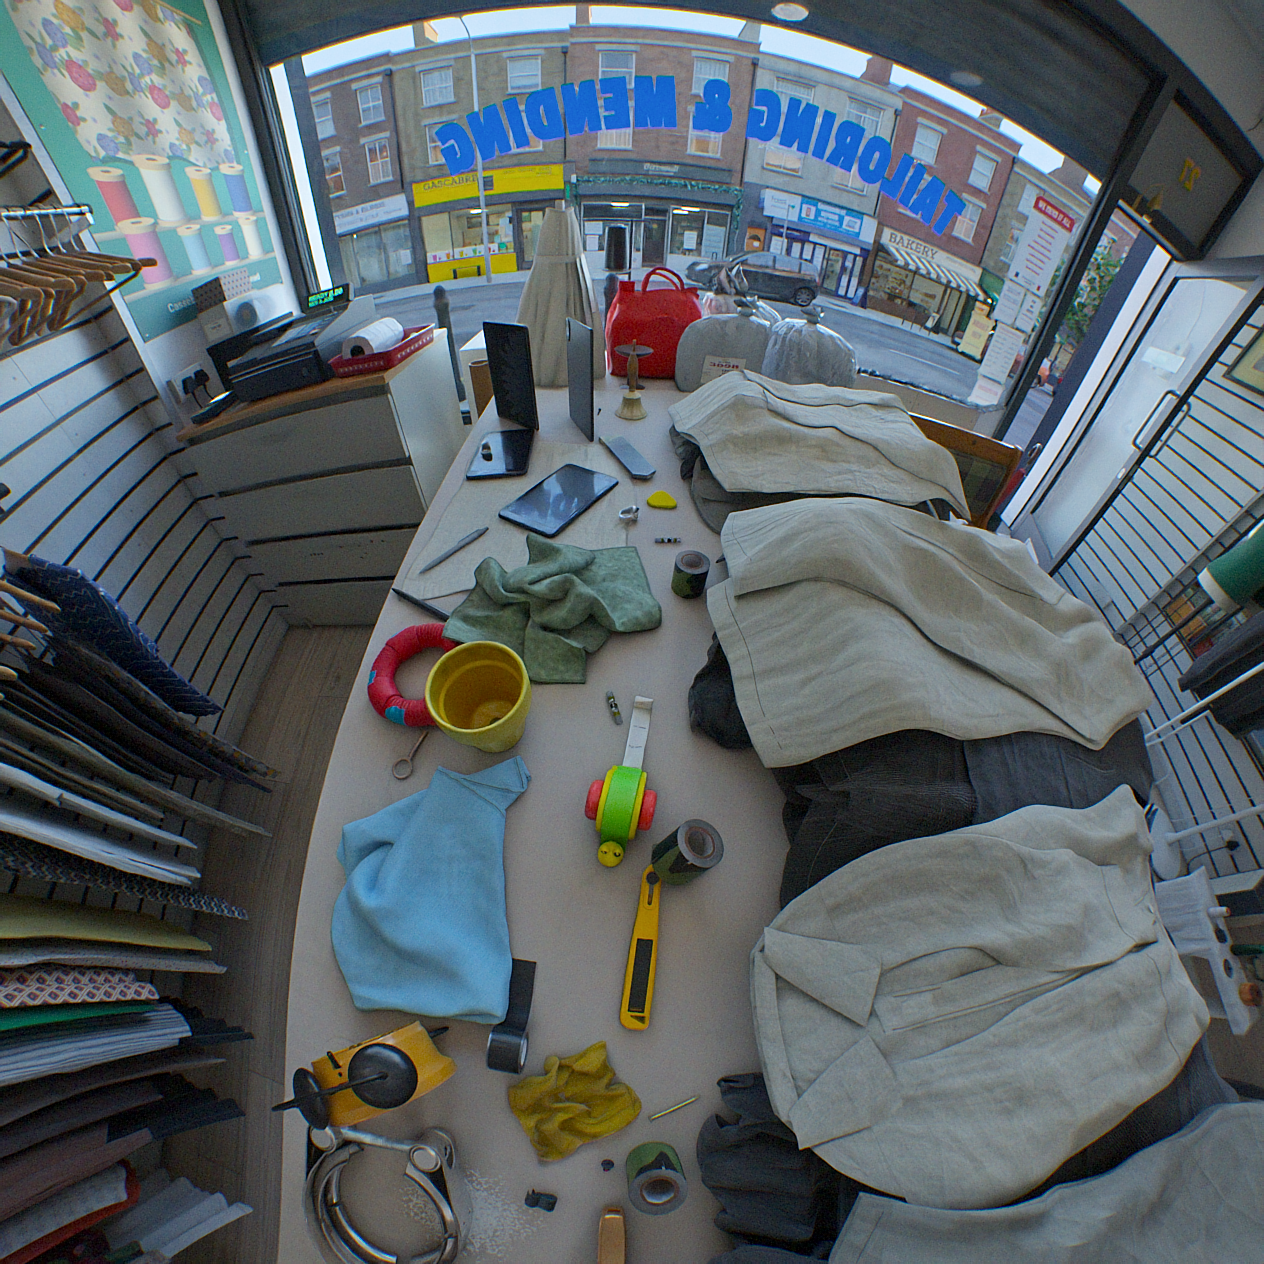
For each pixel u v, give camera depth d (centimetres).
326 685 138.9
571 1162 19.0
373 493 103.0
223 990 68.4
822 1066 19.0
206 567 105.3
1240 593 57.9
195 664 101.6
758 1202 14.0
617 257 104.0
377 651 50.8
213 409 73.6
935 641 33.8
